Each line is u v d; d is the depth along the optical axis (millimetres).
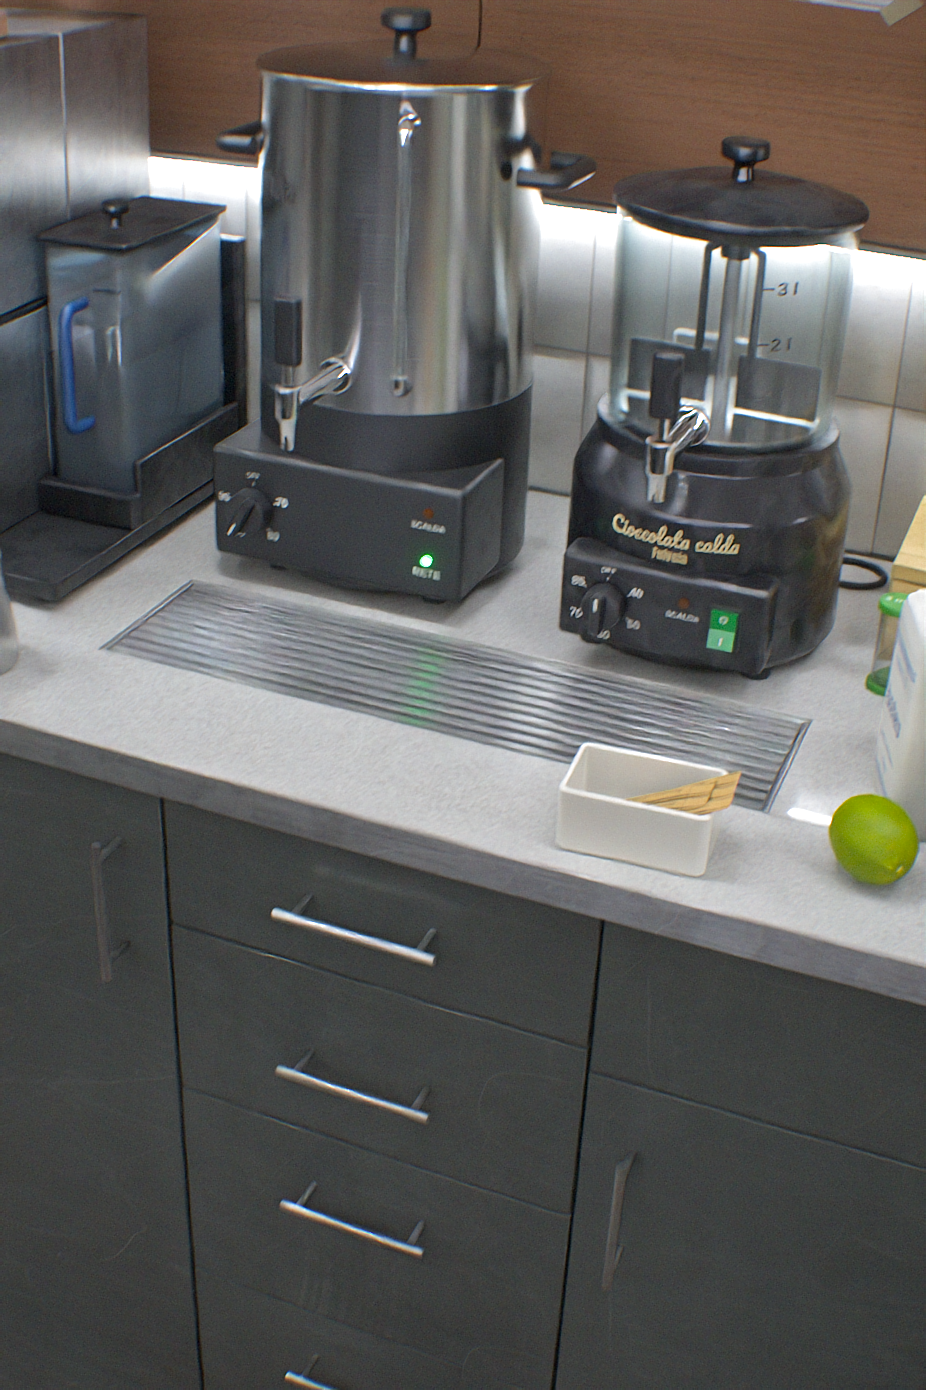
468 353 1378
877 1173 1161
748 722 1319
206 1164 1441
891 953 1062
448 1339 1418
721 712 1336
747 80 1446
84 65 1461
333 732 1279
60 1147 1514
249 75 1628
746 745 1291
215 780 1218
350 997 1286
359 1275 1426
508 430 1444
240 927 1300
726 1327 1283
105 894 1344
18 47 1369
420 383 1375
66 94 1447
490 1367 1413
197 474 1608
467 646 1416
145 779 1245
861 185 1447
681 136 1491
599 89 1501
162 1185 1478
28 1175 1553
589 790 1200
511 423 1445
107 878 1335
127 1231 1530
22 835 1353
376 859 1216
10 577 1436
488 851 1148
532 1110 1262
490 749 1266
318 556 1456
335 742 1266
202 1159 1440
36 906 1383
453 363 1376
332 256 1335
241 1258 1480
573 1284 1328
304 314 1372
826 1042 1130
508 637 1428
